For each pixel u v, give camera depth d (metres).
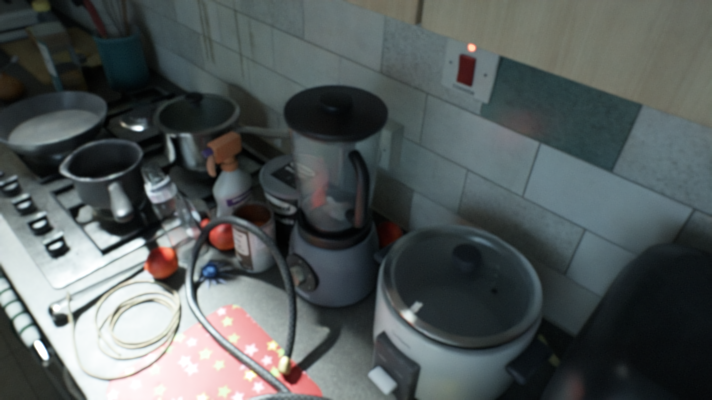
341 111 0.644
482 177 0.790
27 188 1.037
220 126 1.005
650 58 0.274
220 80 1.253
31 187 1.040
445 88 0.762
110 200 0.847
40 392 1.624
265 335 0.778
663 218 0.614
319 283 0.784
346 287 0.790
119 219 0.795
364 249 0.775
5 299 1.037
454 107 0.766
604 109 0.605
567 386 0.446
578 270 0.739
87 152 0.975
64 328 0.776
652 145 0.584
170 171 1.102
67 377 0.854
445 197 0.869
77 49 1.572
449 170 0.833
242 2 1.036
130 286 0.847
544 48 0.313
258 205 0.875
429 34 0.739
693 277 0.494
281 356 0.749
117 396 0.690
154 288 0.845
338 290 0.790
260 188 1.074
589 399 0.421
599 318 0.466
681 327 0.445
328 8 0.864
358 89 0.712
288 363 0.716
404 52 0.788
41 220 0.931
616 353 0.425
